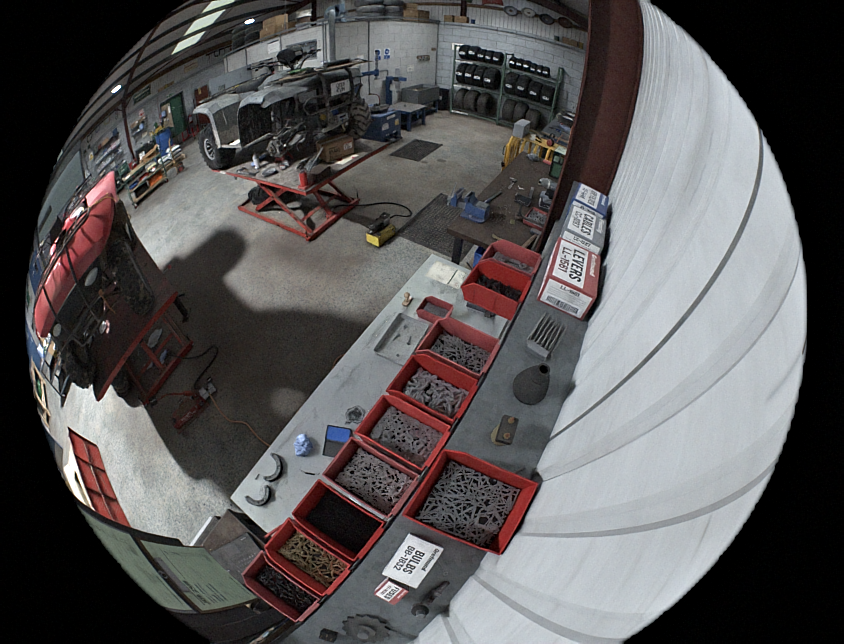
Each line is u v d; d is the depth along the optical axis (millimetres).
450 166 4455
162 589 126
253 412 2133
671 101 305
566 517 260
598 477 250
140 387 1975
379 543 417
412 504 429
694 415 141
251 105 2103
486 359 734
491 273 890
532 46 4375
